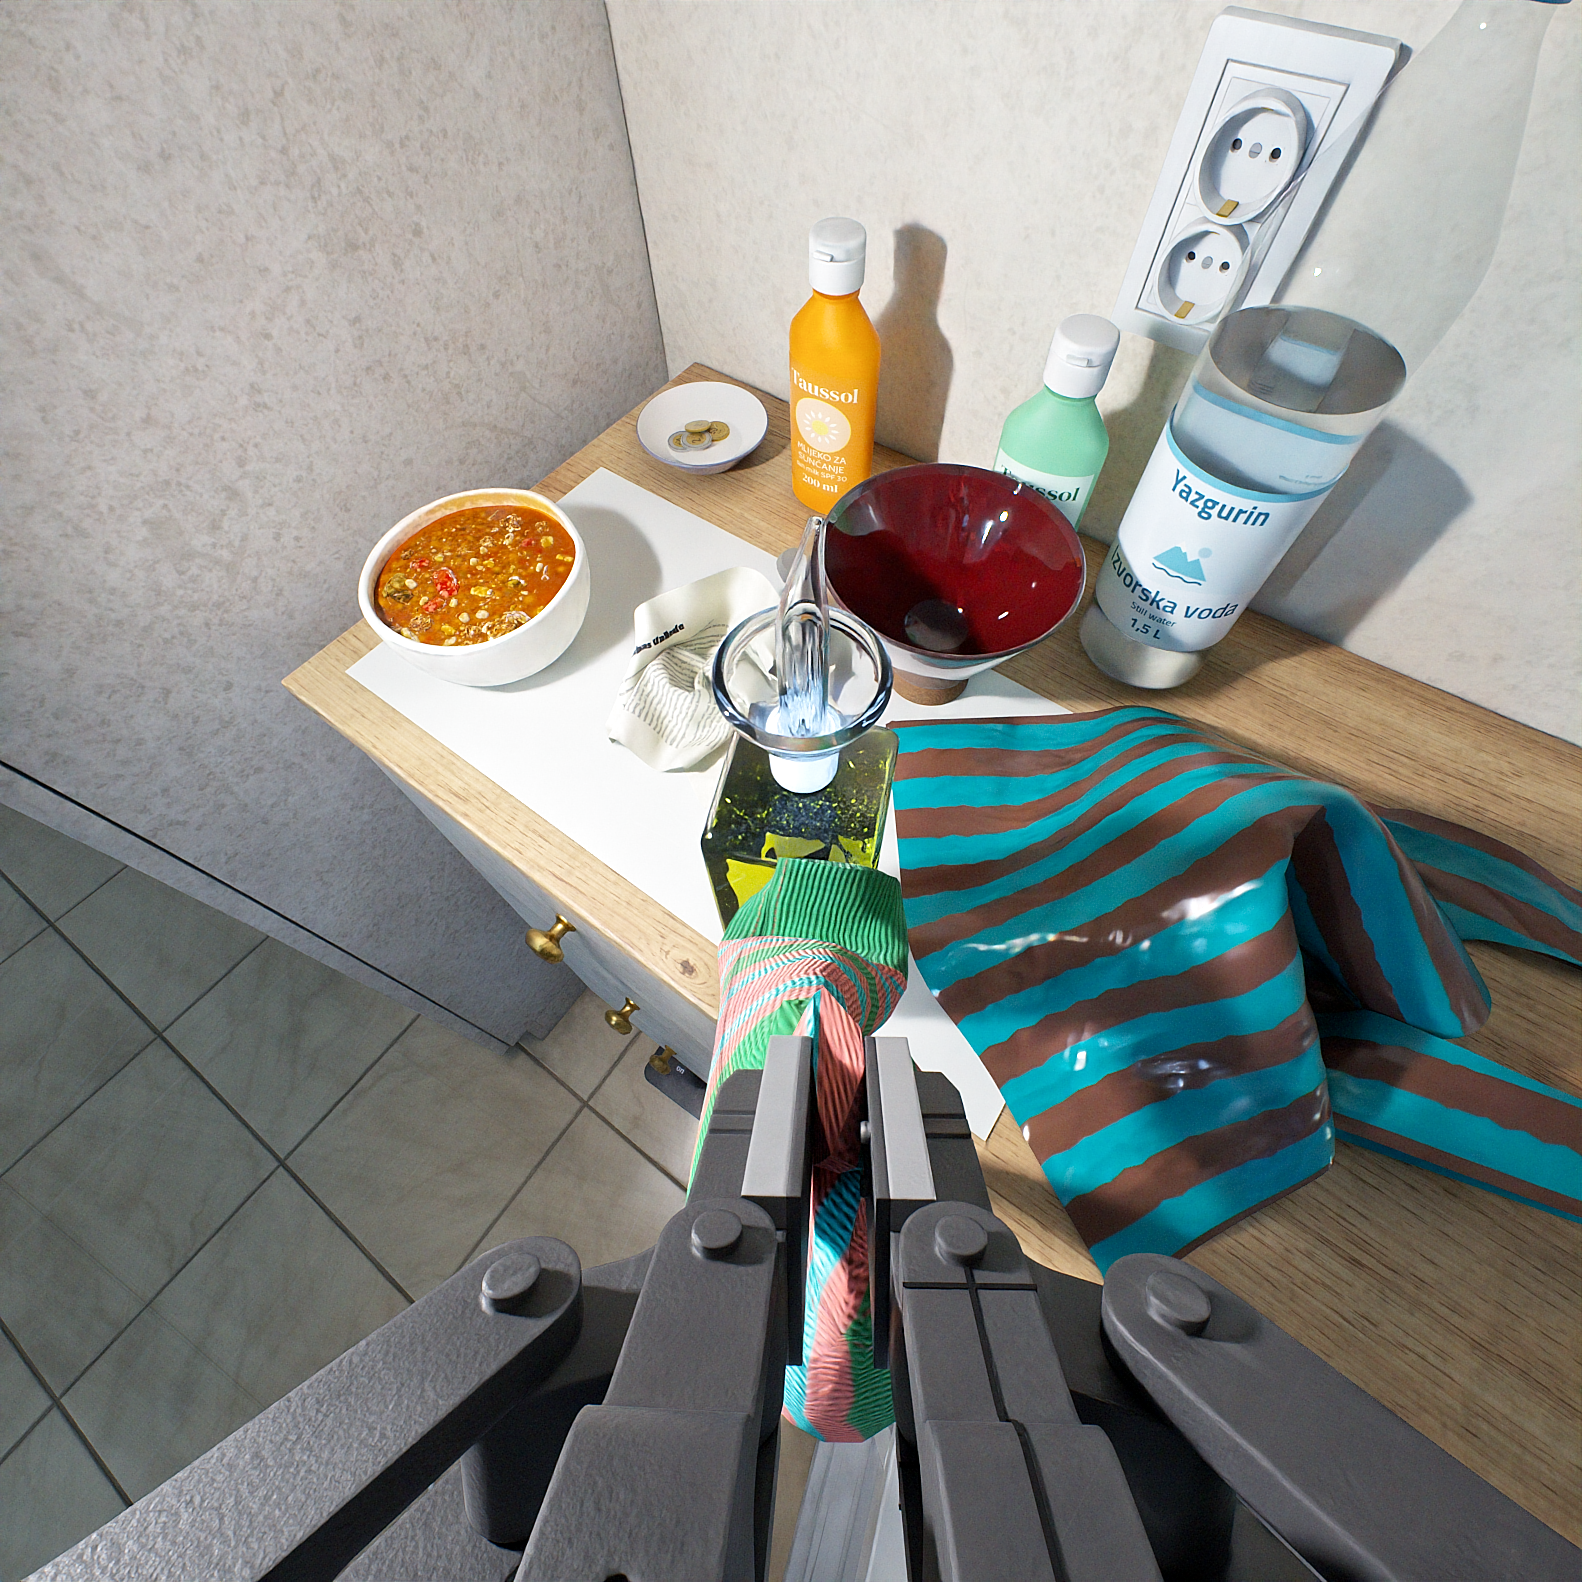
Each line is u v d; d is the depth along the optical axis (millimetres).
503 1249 70
